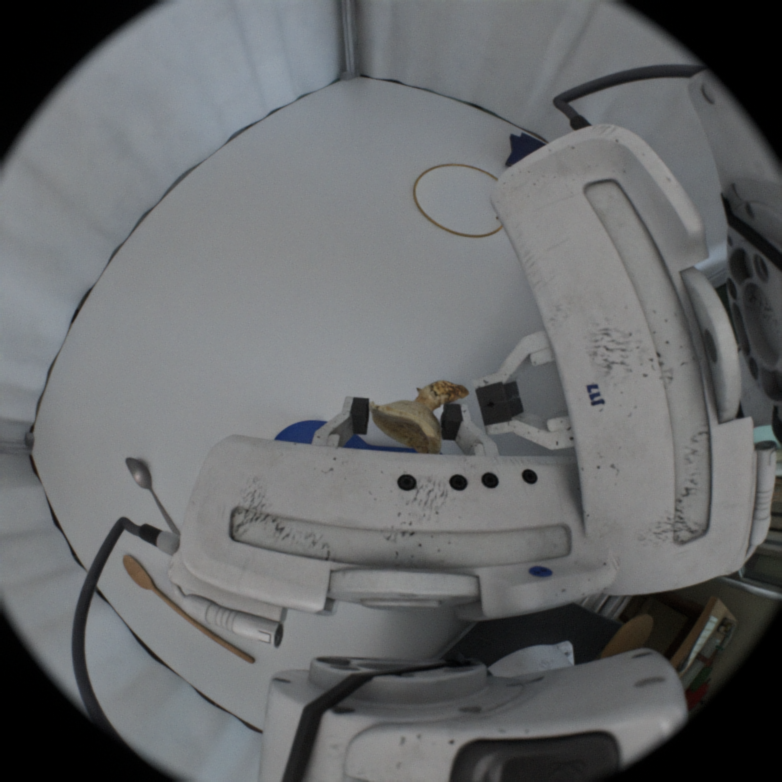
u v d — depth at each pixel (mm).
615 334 73
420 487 108
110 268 371
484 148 427
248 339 344
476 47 299
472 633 240
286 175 402
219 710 214
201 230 380
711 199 233
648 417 66
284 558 80
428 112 452
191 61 186
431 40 321
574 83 264
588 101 279
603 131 51
